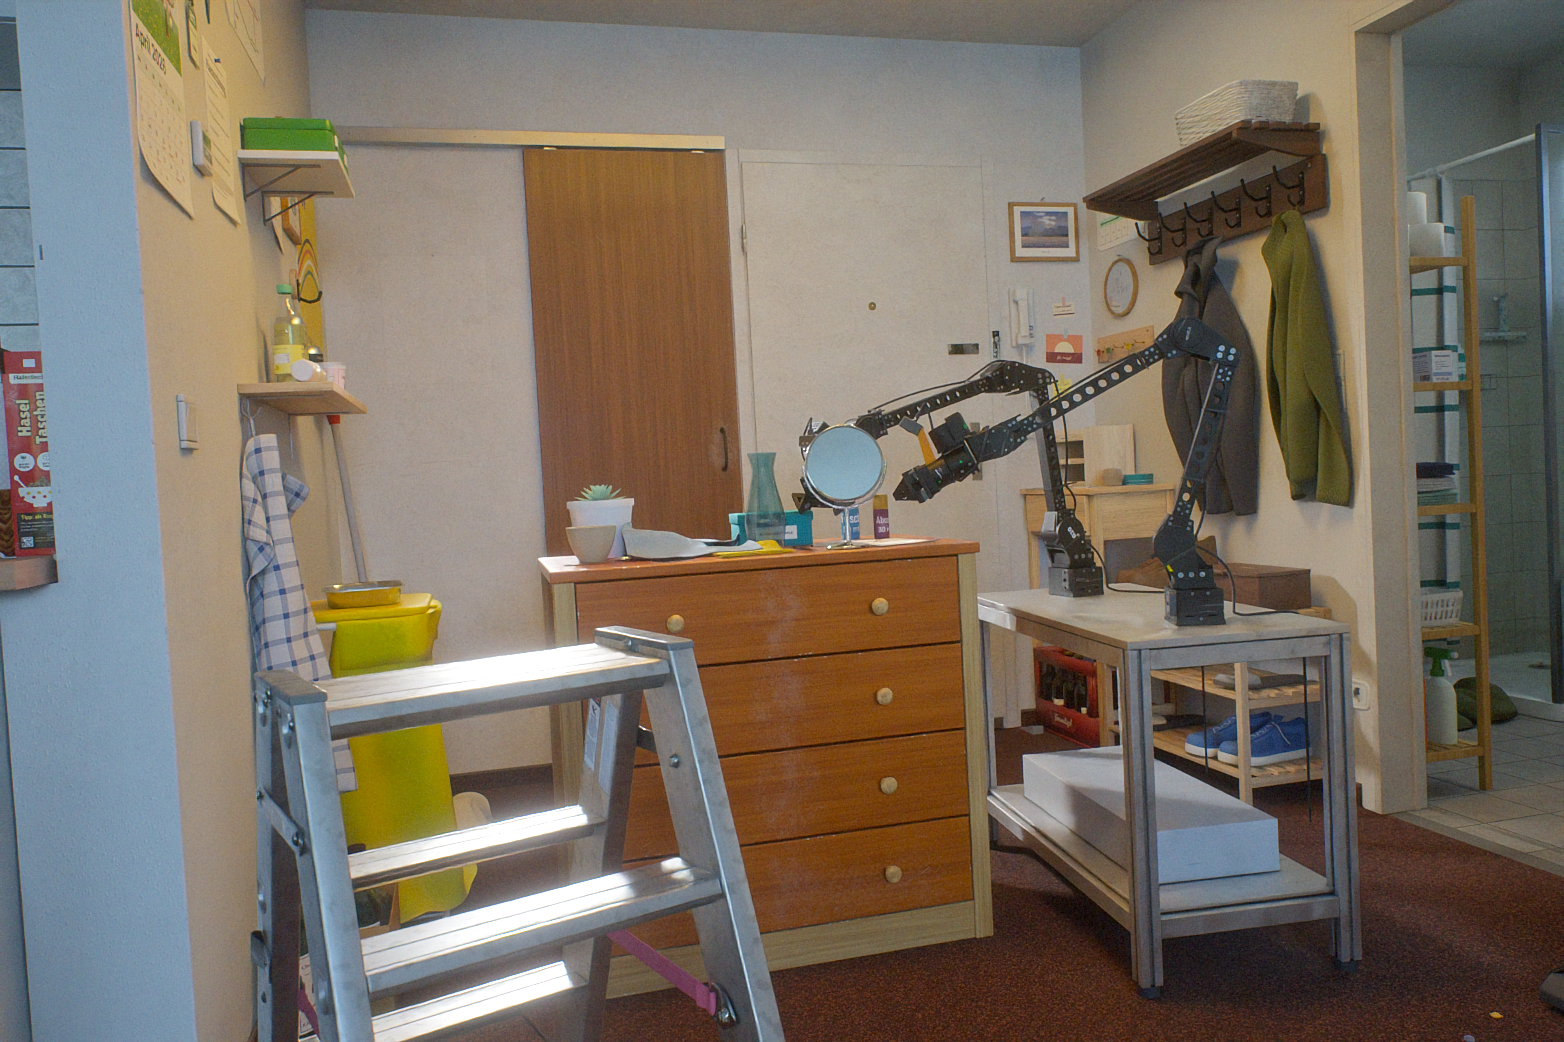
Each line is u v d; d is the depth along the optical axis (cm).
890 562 224.2
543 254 364.1
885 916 225.8
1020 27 393.5
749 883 218.1
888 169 394.9
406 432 358.2
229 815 187.5
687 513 377.8
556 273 365.3
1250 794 300.6
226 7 226.3
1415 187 427.2
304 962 198.2
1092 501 367.6
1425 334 429.9
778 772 219.2
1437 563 434.4
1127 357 220.0
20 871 153.8
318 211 350.3
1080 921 236.1
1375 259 290.1
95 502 155.3
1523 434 471.5
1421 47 434.5
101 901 156.4
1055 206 412.7
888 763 225.0
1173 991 203.1
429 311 359.3
